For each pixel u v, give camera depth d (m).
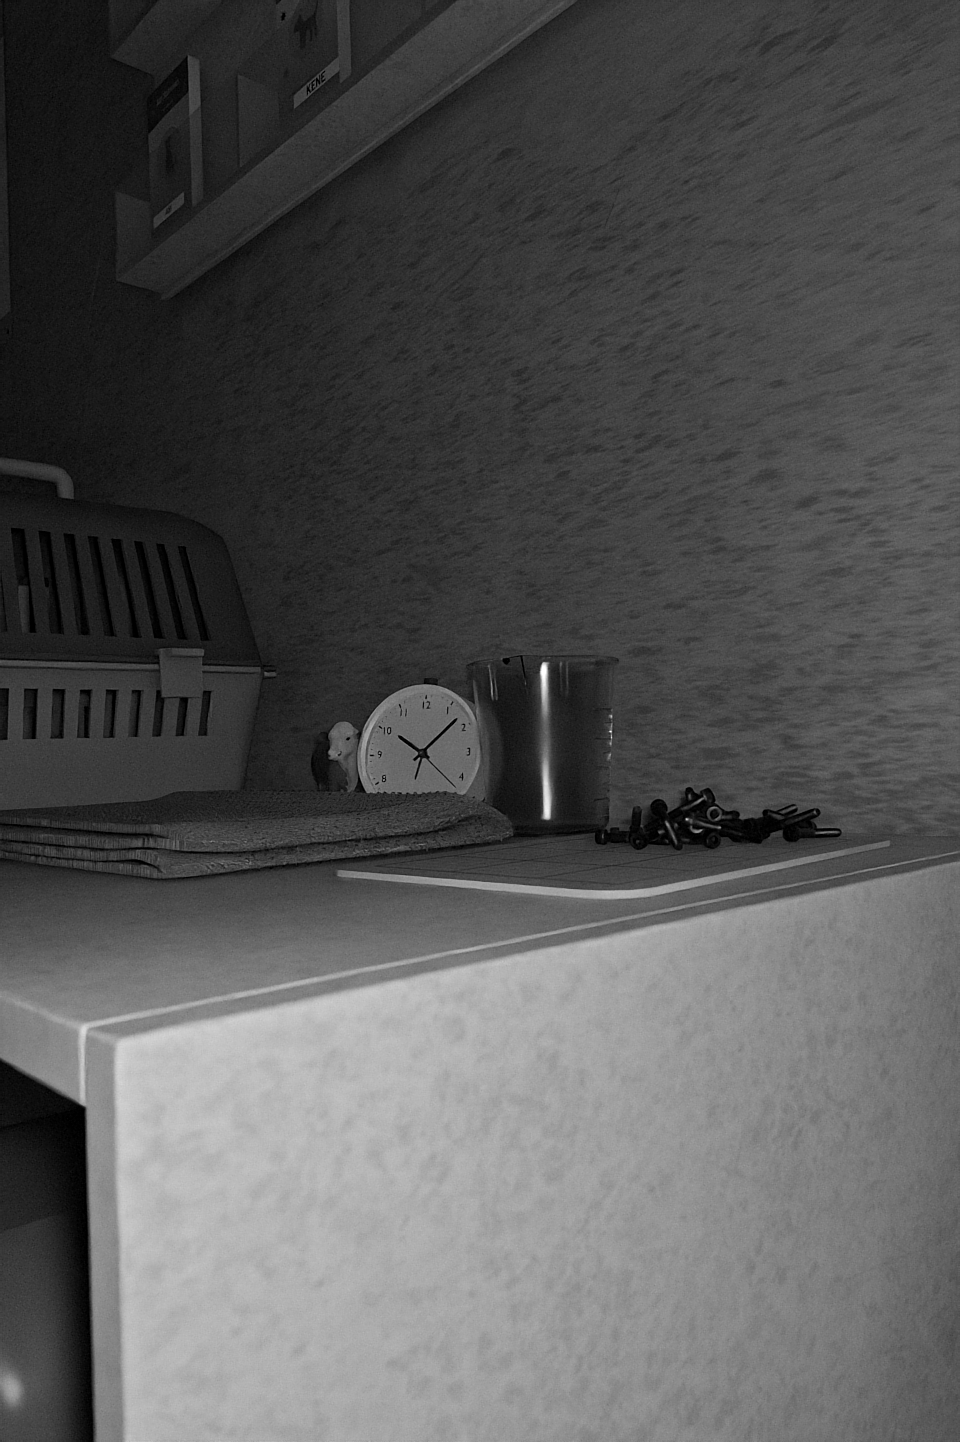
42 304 1.611
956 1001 0.463
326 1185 0.249
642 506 0.769
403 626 0.975
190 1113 0.227
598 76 0.795
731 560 0.714
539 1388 0.291
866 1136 0.409
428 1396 0.266
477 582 0.900
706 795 0.557
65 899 0.447
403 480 0.972
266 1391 0.237
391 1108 0.262
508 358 0.869
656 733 0.762
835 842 0.545
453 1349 0.272
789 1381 0.369
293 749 1.113
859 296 0.644
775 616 0.690
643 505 0.768
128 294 1.391
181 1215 0.225
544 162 0.837
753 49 0.697
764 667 0.696
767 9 0.689
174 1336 0.223
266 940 0.330
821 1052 0.391
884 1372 0.412
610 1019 0.316
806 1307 0.378
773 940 0.373
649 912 0.360
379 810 0.619
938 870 0.457
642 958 0.327
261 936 0.338
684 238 0.739
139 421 1.372
